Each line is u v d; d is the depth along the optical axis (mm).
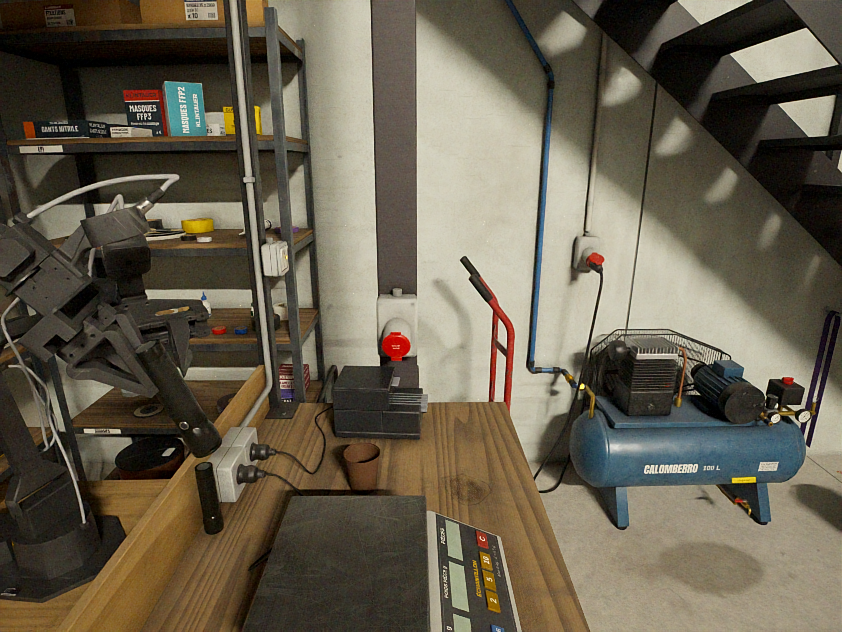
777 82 1635
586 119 2094
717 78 1996
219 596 715
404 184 1146
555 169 2156
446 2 1949
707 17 1974
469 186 2174
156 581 701
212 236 1972
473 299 2334
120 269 547
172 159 2118
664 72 1988
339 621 554
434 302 2336
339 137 2102
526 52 2010
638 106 2080
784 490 2360
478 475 1006
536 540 828
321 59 2007
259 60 1995
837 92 1680
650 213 2221
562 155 2138
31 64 1987
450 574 662
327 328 2368
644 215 2223
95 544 869
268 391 1206
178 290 2299
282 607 571
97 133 1765
